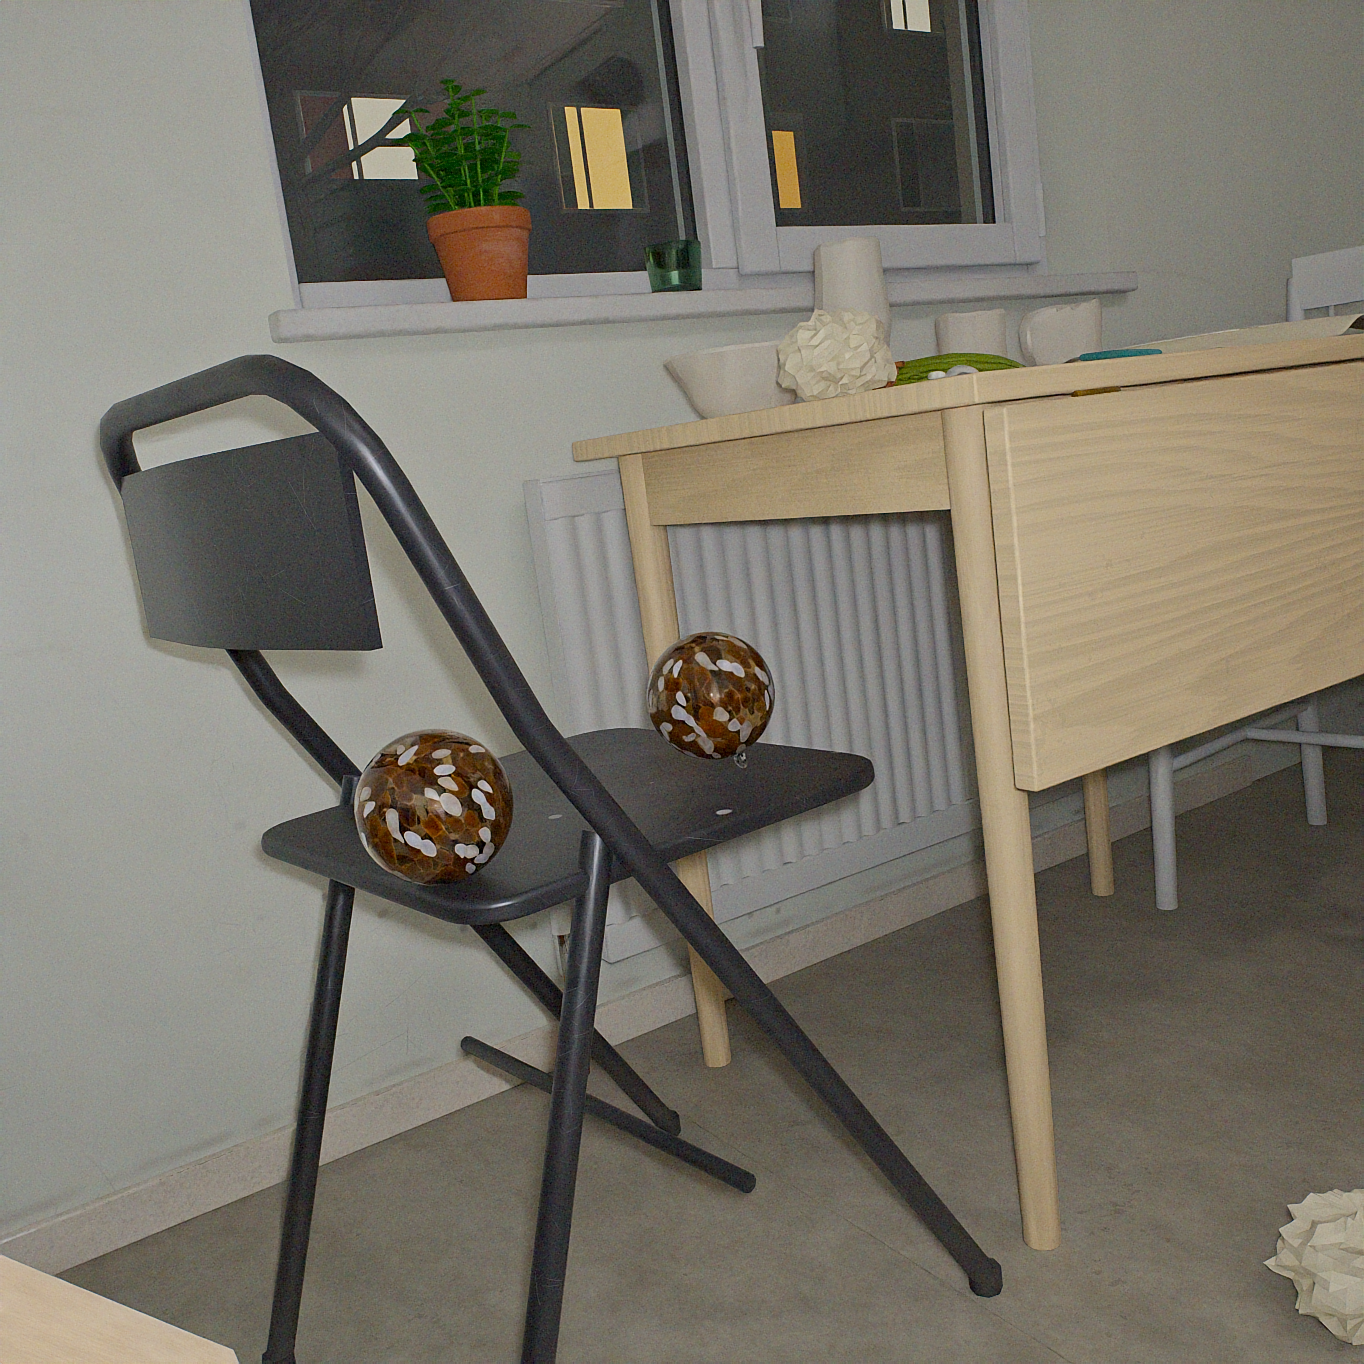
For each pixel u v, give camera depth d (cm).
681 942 165.9
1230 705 107.5
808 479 115.8
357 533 69.6
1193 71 209.7
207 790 131.7
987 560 99.5
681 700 95.5
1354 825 203.9
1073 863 203.2
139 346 125.0
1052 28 201.9
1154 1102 131.1
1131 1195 116.3
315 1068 106.4
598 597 147.0
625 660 150.2
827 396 115.9
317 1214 130.5
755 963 171.1
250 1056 136.1
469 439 144.7
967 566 100.3
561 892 79.9
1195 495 102.8
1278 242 225.9
